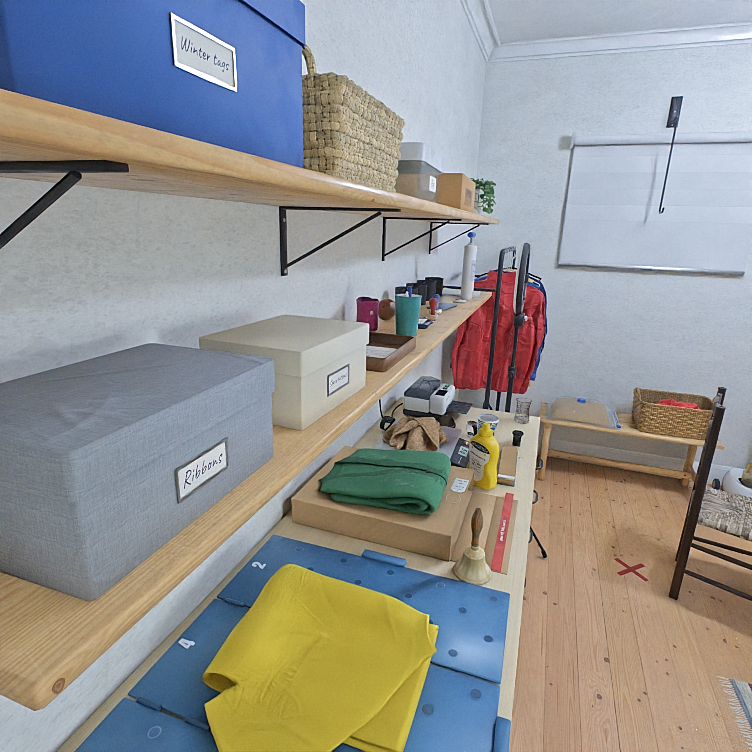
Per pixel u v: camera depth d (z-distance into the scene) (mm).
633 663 1879
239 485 545
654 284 3099
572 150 3057
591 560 2468
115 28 325
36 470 341
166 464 428
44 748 658
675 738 1603
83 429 367
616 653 1922
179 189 612
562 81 2979
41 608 364
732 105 2737
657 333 3167
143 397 437
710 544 2390
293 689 742
